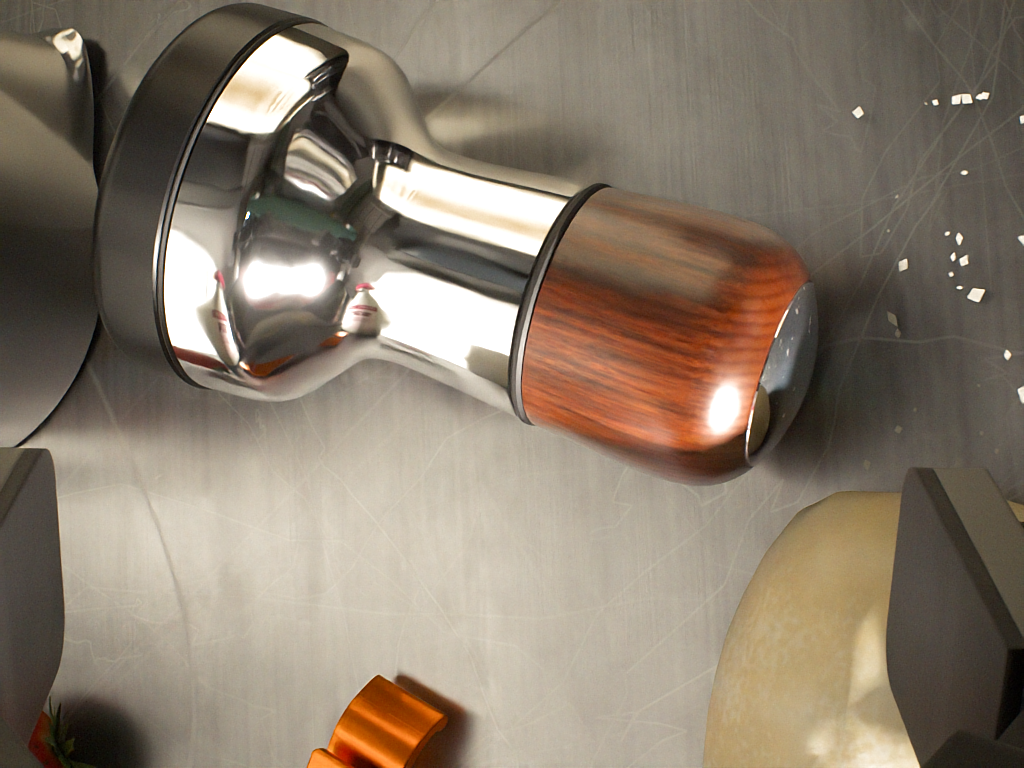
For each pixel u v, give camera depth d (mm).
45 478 167
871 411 253
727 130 265
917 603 165
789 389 235
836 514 230
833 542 225
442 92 286
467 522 279
